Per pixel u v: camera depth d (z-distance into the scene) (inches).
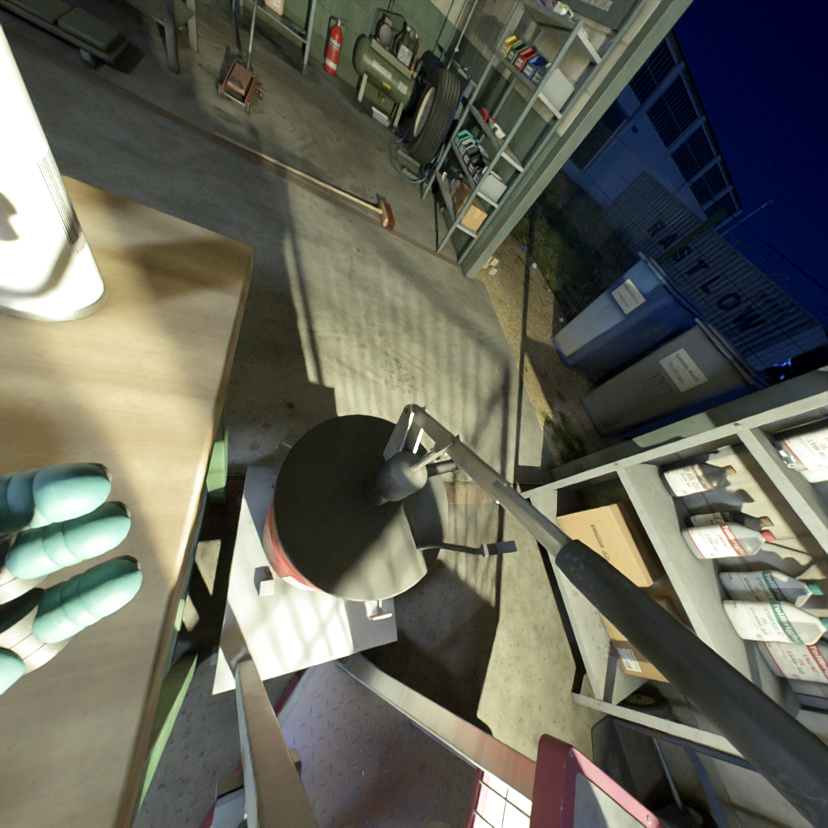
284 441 18.13
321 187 87.06
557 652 50.47
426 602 43.18
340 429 20.28
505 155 83.28
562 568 7.26
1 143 4.27
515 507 8.89
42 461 5.39
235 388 44.18
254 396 45.09
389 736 28.95
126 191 51.36
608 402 99.70
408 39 135.32
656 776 48.58
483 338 92.91
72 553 2.83
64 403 5.94
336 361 56.99
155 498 5.95
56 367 6.16
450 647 41.81
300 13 134.45
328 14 135.67
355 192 96.78
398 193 115.95
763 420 33.94
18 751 3.95
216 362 7.98
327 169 94.55
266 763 9.07
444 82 109.95
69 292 6.29
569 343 115.67
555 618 53.79
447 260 108.40
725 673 4.86
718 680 4.82
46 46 58.38
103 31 62.73
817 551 39.48
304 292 61.77
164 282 8.34
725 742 33.14
